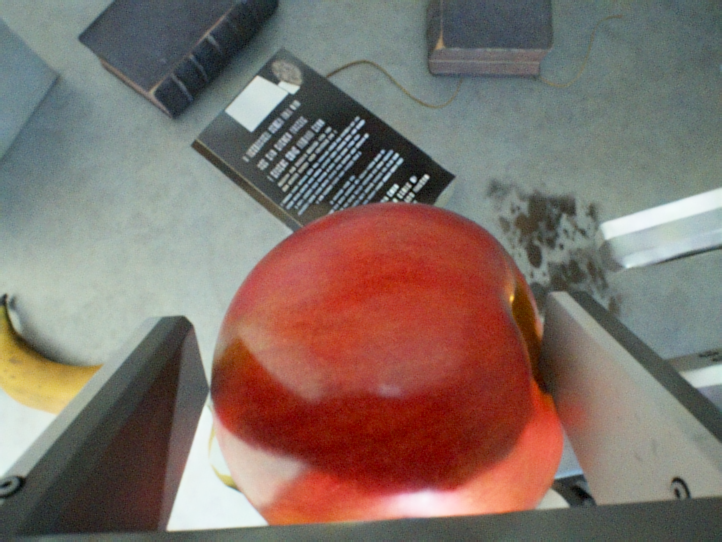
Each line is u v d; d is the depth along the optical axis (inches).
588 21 17.16
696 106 16.27
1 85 15.55
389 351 3.10
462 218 4.09
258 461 3.39
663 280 14.96
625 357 2.90
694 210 3.46
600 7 17.28
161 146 16.64
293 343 3.30
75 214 16.18
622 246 3.65
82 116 17.02
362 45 17.26
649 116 16.24
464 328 3.19
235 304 4.01
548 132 16.24
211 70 16.54
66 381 13.66
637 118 16.24
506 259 4.09
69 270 15.74
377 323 3.17
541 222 15.51
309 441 3.14
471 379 3.10
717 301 14.76
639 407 2.62
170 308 15.33
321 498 3.20
